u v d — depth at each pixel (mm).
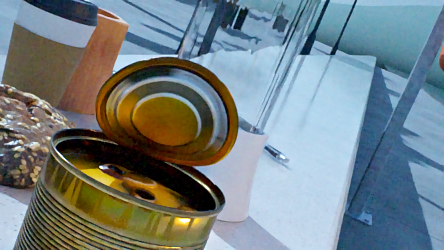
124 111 287
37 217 261
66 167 250
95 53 617
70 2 513
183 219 254
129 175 299
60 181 253
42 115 444
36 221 260
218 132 290
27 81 526
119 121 292
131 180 296
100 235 247
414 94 2779
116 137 302
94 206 246
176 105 282
